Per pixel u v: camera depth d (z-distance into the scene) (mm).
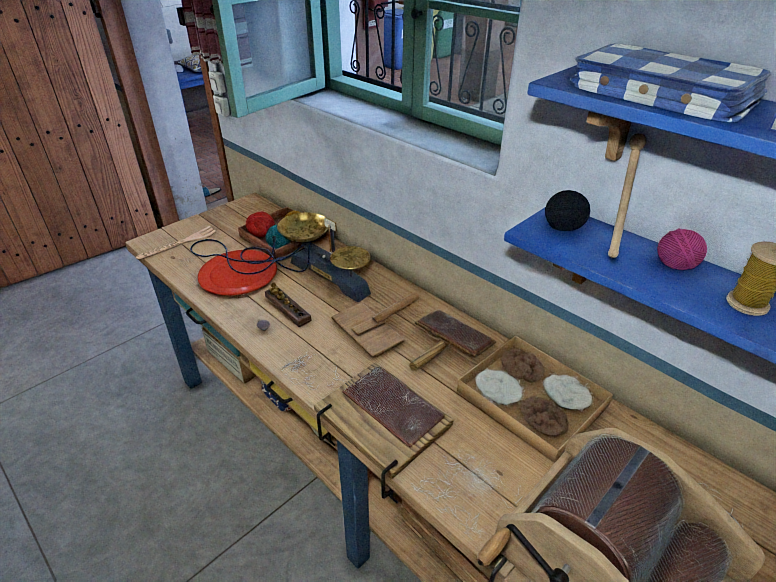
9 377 2490
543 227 1178
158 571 1783
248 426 2264
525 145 1266
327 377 1437
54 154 2885
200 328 2768
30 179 2867
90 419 2293
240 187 2441
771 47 859
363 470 1493
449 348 1529
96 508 1963
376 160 1678
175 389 2431
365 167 1732
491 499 1151
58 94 2768
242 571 1783
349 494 1535
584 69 915
